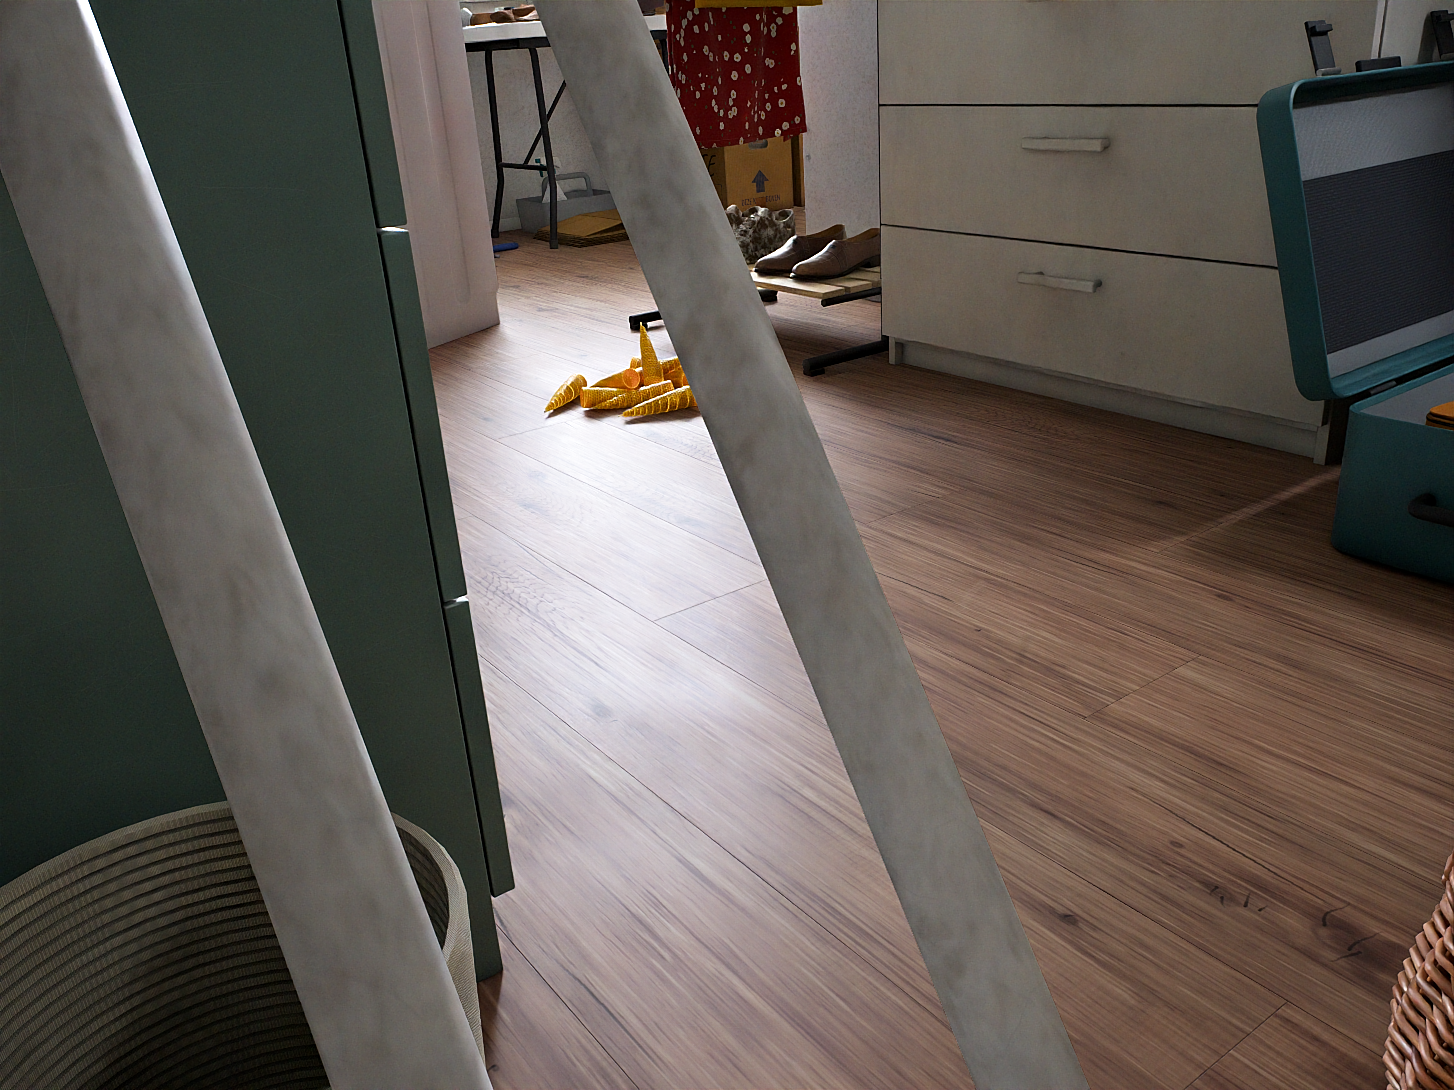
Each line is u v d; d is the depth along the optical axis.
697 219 0.234
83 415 0.623
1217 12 1.681
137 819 0.699
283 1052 0.737
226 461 0.181
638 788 1.105
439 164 2.796
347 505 0.722
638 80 0.237
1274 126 1.377
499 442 2.121
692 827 1.045
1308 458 1.794
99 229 0.181
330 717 0.179
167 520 0.176
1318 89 1.456
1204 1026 0.805
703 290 0.232
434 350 2.826
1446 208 1.626
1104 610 1.377
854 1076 0.785
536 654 1.364
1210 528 1.576
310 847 0.172
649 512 1.757
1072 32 1.875
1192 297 1.836
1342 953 0.859
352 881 0.172
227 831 0.686
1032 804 1.045
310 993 0.171
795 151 4.721
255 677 0.174
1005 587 1.449
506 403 2.356
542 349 2.766
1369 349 1.526
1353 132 1.498
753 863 0.994
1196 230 1.799
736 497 0.236
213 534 0.177
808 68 2.984
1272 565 1.460
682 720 1.211
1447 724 1.119
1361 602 1.356
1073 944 0.884
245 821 0.174
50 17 0.186
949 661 1.289
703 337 0.233
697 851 1.013
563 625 1.428
